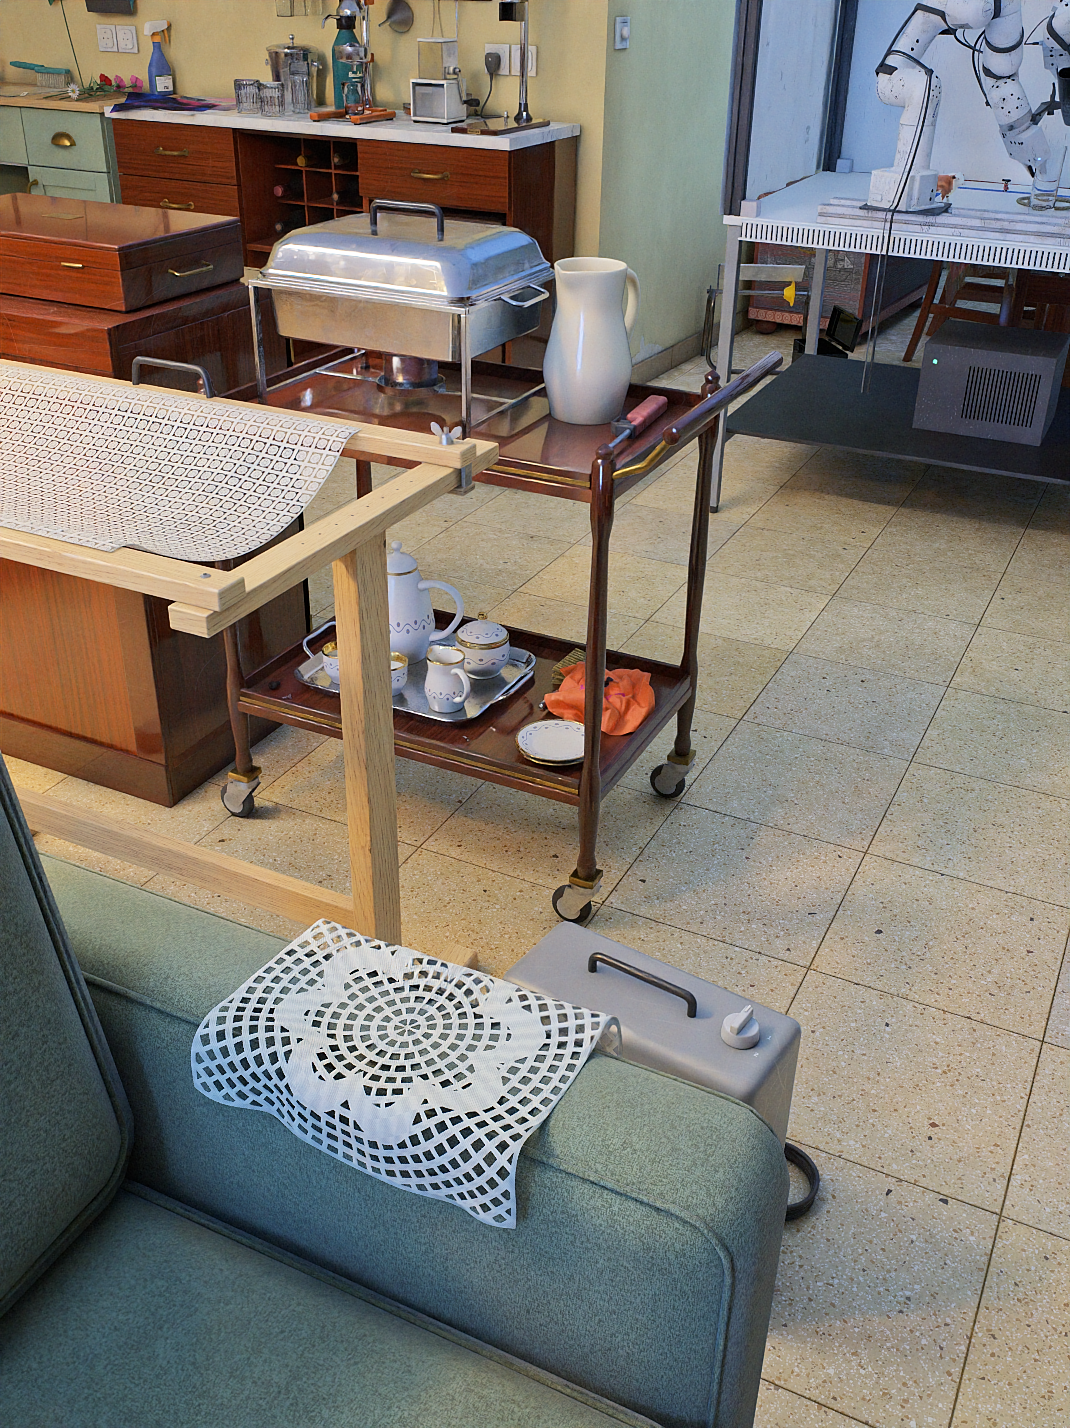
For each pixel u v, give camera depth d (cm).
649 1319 92.2
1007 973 199.7
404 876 217.9
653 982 139.5
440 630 238.4
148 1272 102.0
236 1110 102.6
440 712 216.5
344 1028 100.6
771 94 344.9
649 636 296.4
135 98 428.3
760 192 355.4
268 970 106.1
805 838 229.4
